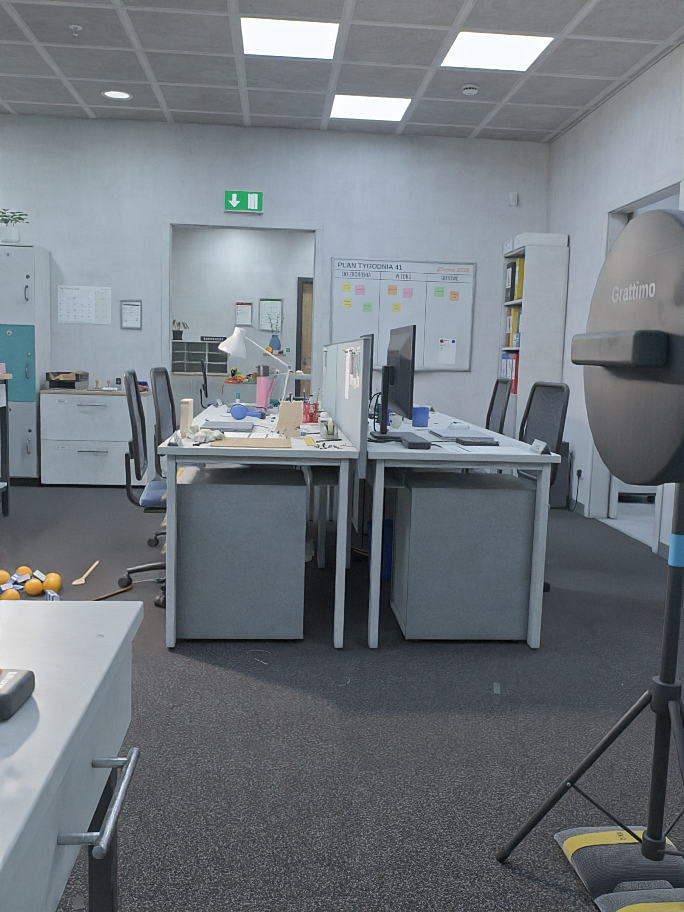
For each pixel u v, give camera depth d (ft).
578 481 19.030
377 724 7.773
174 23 14.539
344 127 20.828
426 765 7.016
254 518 9.625
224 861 5.601
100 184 20.949
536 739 7.564
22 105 19.769
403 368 10.306
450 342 22.094
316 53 15.796
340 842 5.863
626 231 0.798
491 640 10.212
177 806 6.261
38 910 2.032
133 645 9.649
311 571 13.213
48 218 20.950
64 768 2.135
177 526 9.566
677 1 13.022
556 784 6.765
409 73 16.723
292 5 13.638
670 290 0.699
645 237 0.751
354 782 6.698
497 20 13.977
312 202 21.415
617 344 0.732
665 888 5.285
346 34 14.802
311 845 5.816
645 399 0.742
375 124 20.471
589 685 8.875
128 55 16.189
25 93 18.826
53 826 2.160
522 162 21.712
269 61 16.293
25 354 19.858
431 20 14.068
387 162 21.441
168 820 6.070
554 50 15.241
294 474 10.509
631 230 0.786
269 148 21.166
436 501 9.772
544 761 7.150
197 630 9.734
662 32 14.253
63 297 21.205
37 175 20.803
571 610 11.557
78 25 14.759
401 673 9.051
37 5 13.942
